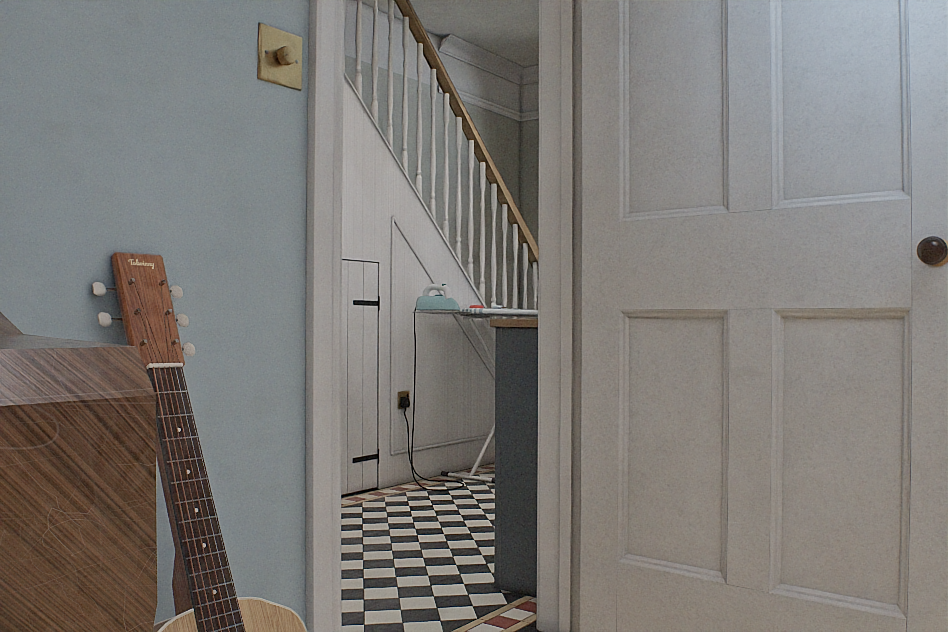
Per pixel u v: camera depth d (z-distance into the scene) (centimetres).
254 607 98.1
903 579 157.7
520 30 567.2
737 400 179.3
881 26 161.5
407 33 420.8
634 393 197.2
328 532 134.5
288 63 127.3
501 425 251.3
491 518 343.9
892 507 160.0
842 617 164.4
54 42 99.7
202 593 93.8
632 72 197.9
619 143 198.6
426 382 433.0
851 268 164.1
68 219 101.5
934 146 154.2
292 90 130.9
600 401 201.6
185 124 115.1
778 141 174.4
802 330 171.8
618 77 198.7
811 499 170.2
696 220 185.7
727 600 180.3
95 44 104.1
